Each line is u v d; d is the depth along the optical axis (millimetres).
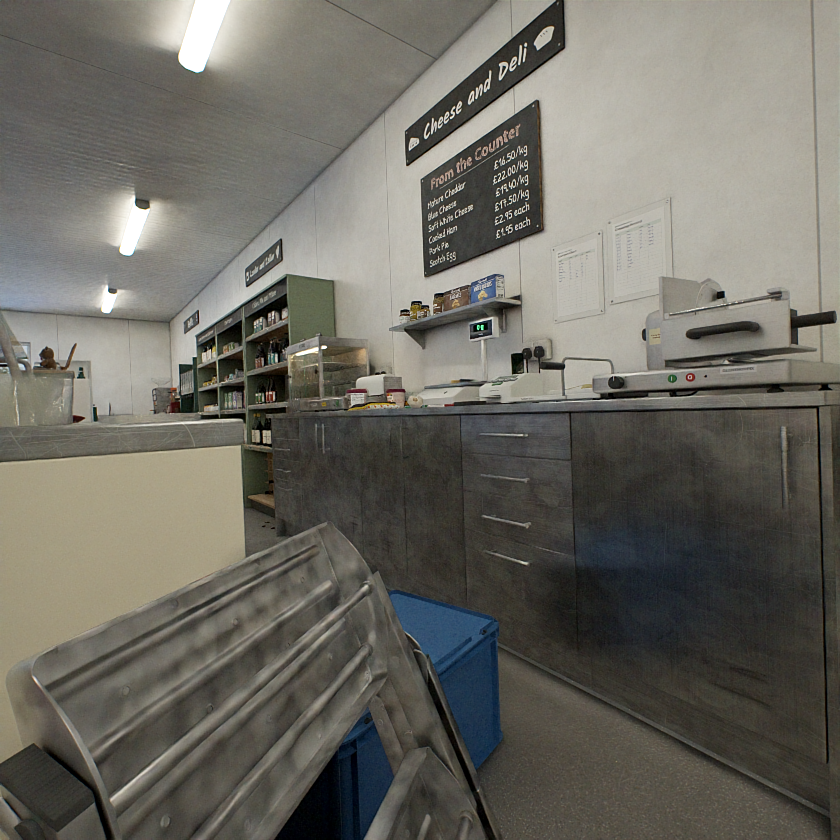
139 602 477
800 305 1447
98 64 2704
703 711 1202
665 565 1201
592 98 1980
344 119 3298
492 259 2471
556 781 1128
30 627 426
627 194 1873
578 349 2078
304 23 2473
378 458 2295
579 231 2052
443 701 659
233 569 510
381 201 3297
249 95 3014
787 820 1002
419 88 2909
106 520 462
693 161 1675
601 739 1263
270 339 4228
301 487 3073
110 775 337
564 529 1443
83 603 450
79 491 449
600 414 1331
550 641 1582
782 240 1477
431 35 2584
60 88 2887
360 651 633
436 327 2862
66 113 3123
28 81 2818
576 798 1078
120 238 5302
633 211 1852
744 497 1054
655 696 1301
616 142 1902
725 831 982
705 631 1130
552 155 2149
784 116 1462
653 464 1216
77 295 7621
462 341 2680
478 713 1201
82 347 9077
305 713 505
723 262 1611
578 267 2058
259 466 4673
